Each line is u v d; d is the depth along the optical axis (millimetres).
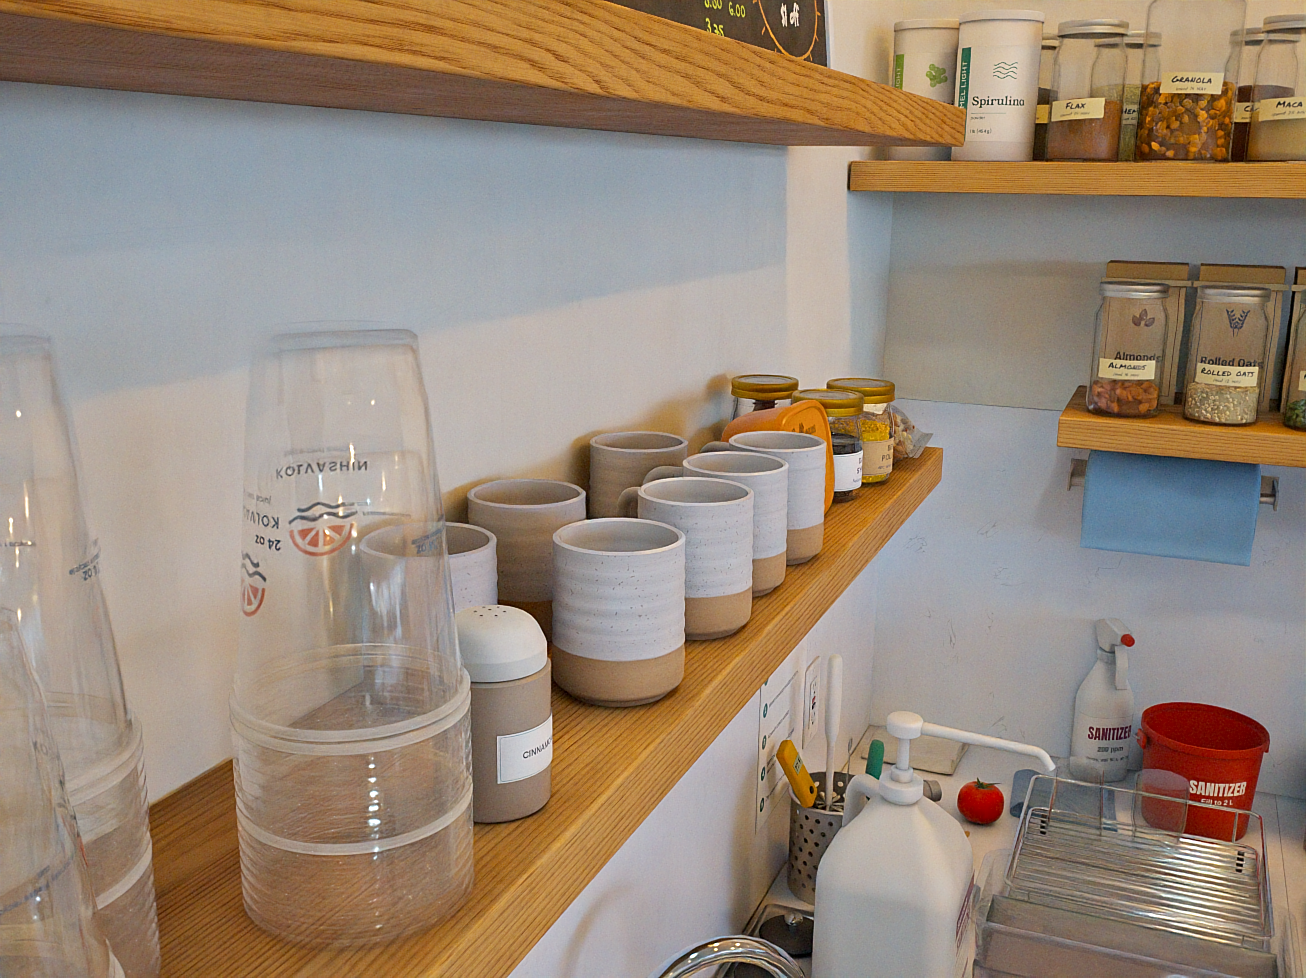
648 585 734
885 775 1428
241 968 503
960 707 2144
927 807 1421
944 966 1376
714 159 1270
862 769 2045
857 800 1505
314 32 379
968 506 2067
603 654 739
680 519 839
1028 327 1985
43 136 535
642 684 745
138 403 599
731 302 1360
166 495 622
